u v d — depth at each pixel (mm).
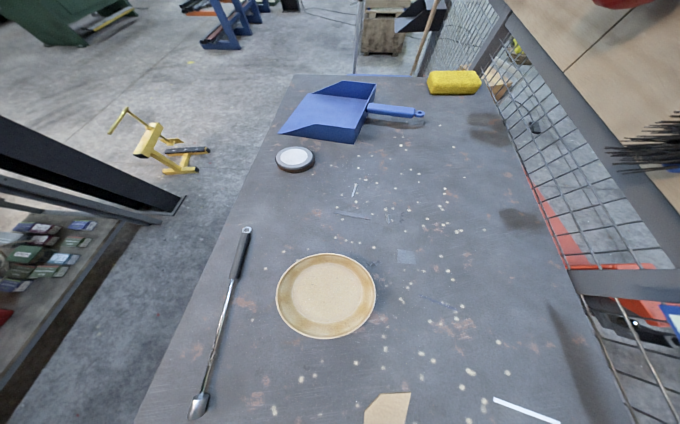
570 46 381
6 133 697
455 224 384
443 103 578
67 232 1114
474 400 259
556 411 252
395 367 277
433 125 530
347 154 482
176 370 279
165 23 3105
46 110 2010
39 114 1978
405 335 295
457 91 580
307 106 575
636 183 290
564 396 259
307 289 326
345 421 251
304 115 554
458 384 267
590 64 343
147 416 256
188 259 1216
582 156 1583
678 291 238
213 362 283
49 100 2098
